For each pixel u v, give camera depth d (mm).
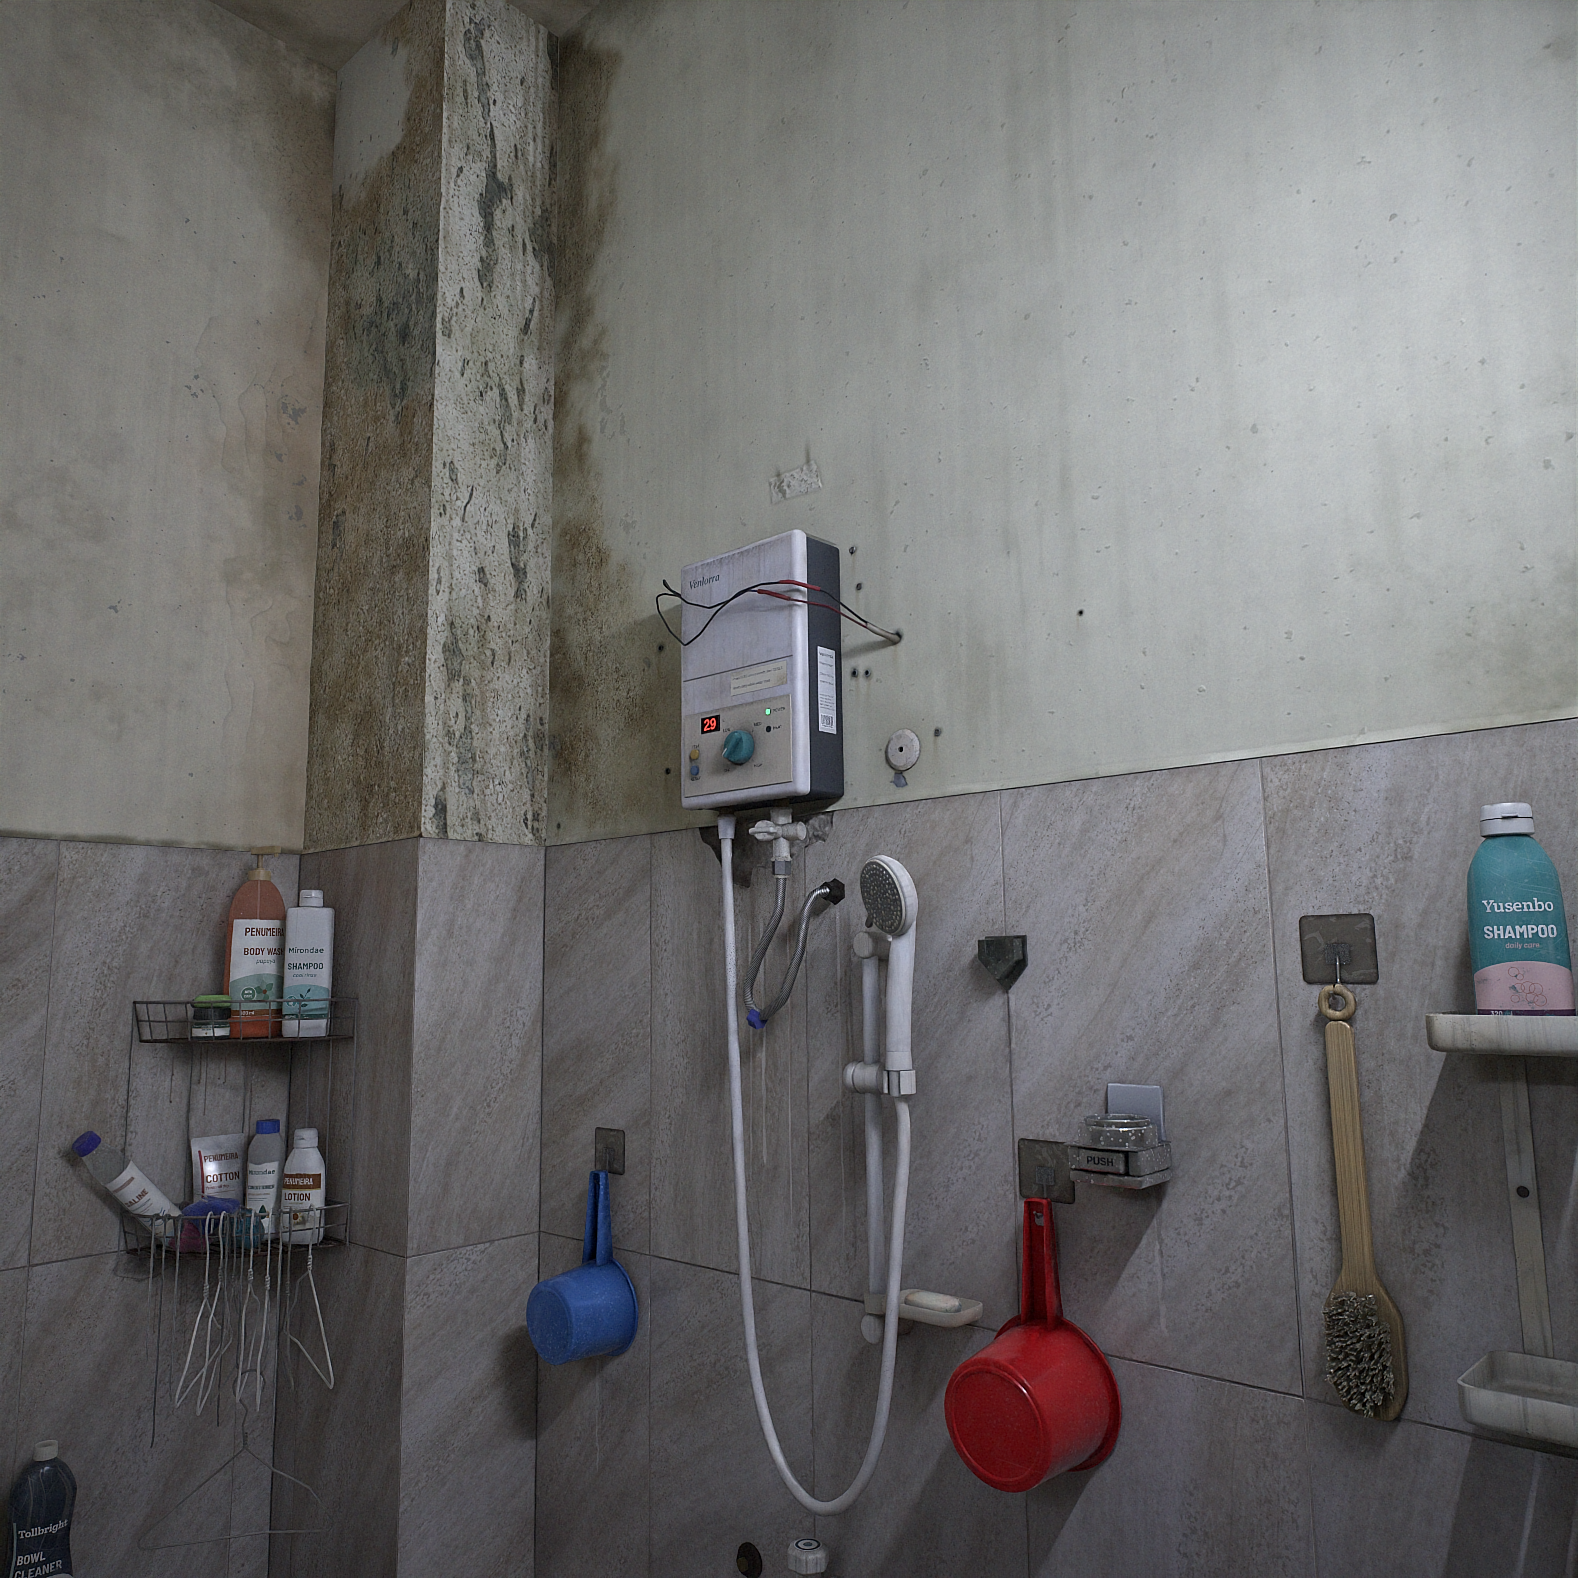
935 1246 1423
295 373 2180
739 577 1633
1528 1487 1013
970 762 1468
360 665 2022
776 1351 1568
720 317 1852
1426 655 1138
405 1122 1781
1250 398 1277
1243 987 1212
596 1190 1809
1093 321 1414
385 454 2039
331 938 1926
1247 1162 1192
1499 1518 1024
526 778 2001
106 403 1937
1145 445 1353
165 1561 1813
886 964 1511
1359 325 1209
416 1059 1791
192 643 1996
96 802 1864
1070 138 1460
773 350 1767
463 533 1963
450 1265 1796
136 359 1979
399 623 1954
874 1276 1409
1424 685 1137
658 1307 1720
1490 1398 933
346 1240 1859
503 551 2014
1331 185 1242
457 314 1999
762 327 1787
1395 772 1136
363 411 2108
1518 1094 1042
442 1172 1802
